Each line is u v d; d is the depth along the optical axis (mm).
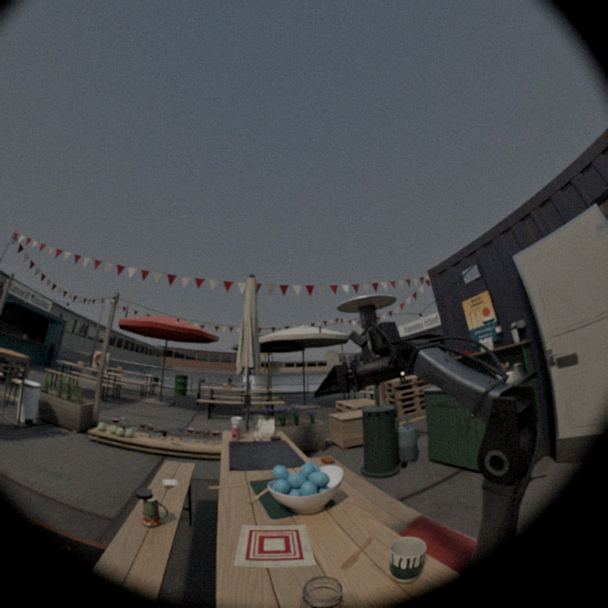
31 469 832
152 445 2146
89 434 2121
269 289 5686
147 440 2260
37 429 1576
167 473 1091
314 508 490
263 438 1406
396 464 1746
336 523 422
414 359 364
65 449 1455
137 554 335
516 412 157
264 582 202
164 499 774
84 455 1510
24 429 1401
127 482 1306
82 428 2118
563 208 1216
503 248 1908
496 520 105
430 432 1867
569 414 772
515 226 1763
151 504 590
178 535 797
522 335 1549
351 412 3257
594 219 891
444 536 348
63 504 666
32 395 1805
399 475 1604
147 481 1432
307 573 229
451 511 811
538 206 1486
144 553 352
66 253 4714
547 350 1173
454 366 296
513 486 116
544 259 1354
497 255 1994
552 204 1338
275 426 3032
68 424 2014
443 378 288
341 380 445
